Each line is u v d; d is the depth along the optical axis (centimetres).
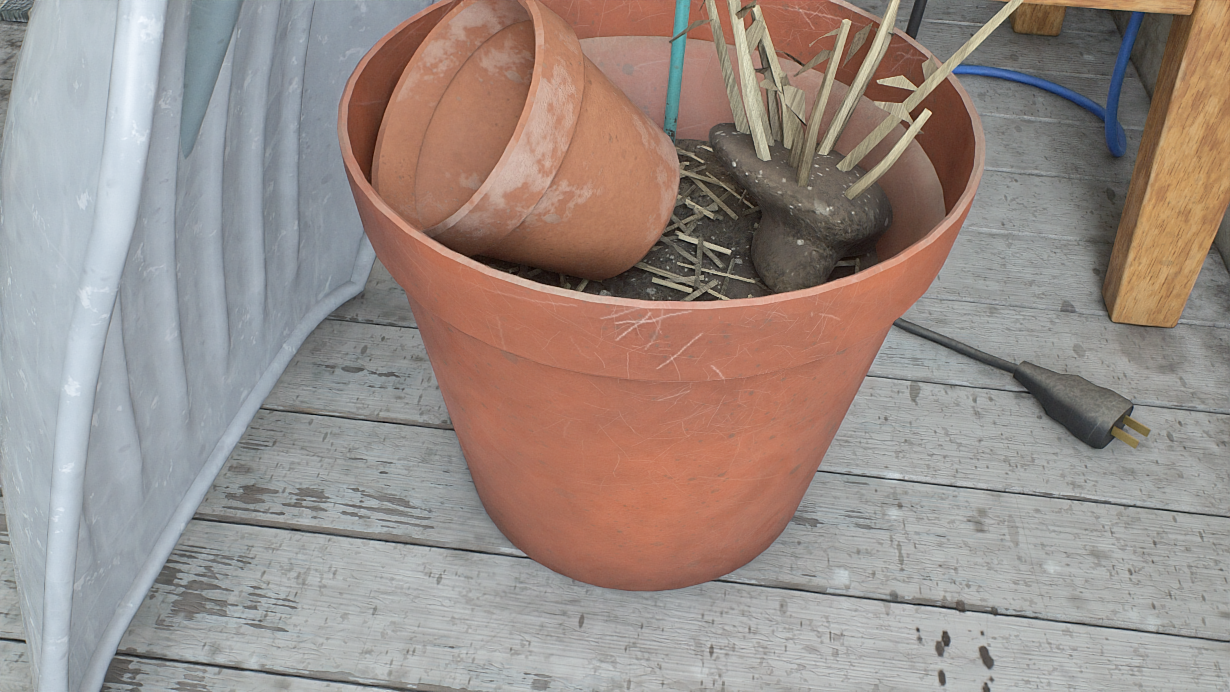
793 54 57.4
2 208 28.0
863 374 49.0
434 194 48.9
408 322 71.1
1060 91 94.6
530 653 53.7
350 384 66.8
